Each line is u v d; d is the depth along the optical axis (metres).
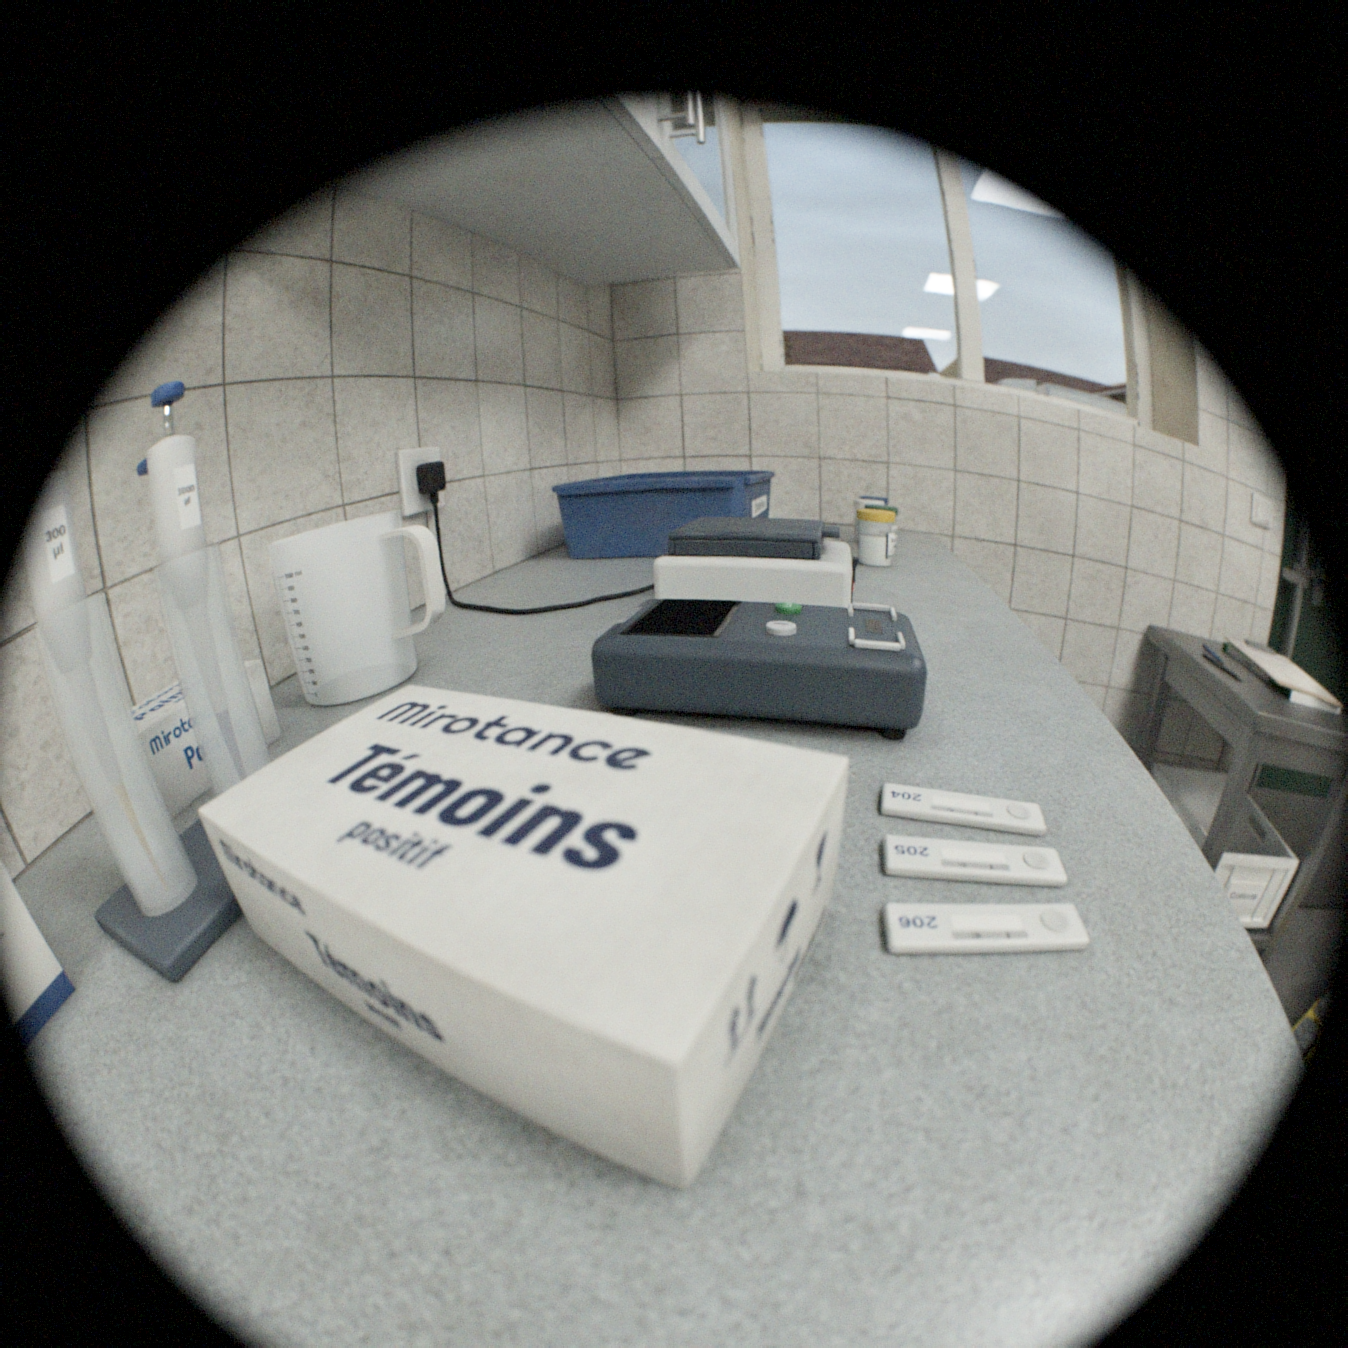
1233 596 0.971
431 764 0.199
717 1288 0.106
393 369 0.550
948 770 0.300
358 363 0.494
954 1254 0.104
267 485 0.434
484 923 0.132
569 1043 0.113
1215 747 1.167
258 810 0.179
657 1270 0.111
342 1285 0.098
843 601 0.483
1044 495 1.056
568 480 1.053
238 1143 0.129
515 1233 0.119
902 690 0.309
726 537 0.491
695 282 1.015
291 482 0.462
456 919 0.133
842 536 1.062
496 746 0.208
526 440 0.881
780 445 1.181
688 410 1.187
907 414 1.066
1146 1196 0.099
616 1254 0.115
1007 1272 0.096
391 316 0.512
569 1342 0.094
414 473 0.630
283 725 0.407
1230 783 0.787
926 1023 0.169
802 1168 0.133
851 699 0.320
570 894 0.140
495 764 0.196
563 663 0.466
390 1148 0.138
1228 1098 0.113
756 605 0.396
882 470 1.148
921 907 0.207
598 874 0.145
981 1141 0.131
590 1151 0.141
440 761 0.201
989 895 0.216
